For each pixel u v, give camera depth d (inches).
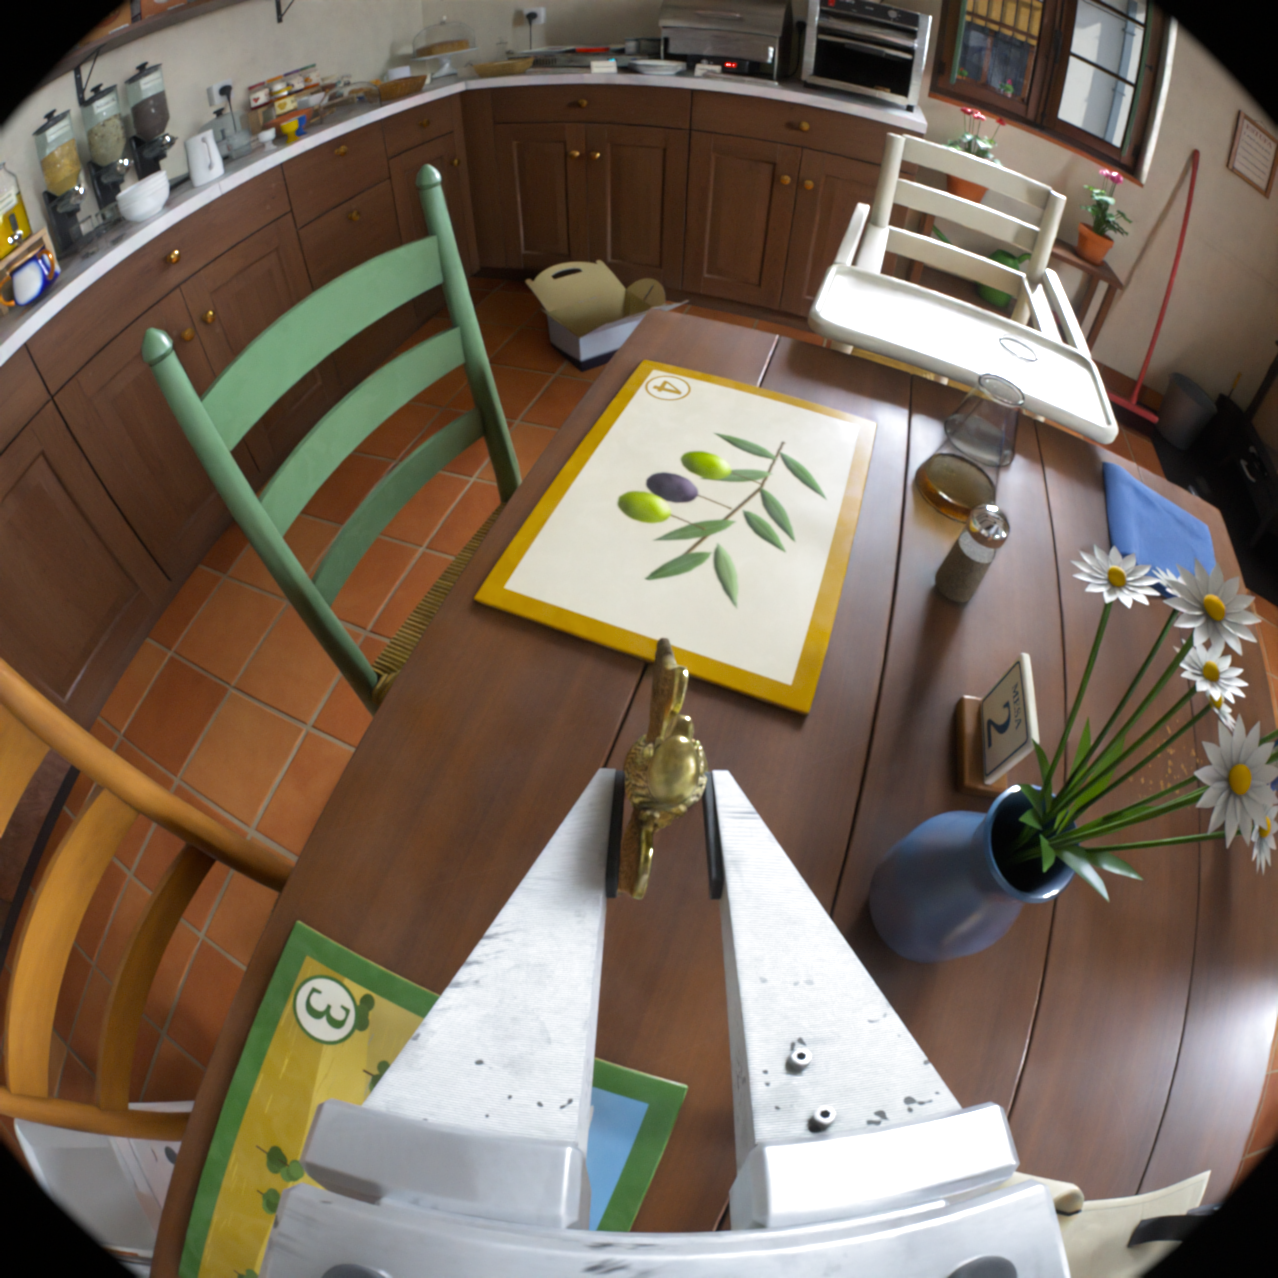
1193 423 69.29
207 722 47.42
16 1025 9.36
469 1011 2.88
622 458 21.41
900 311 27.01
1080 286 72.03
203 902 38.66
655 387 23.82
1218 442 71.53
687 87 54.50
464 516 60.43
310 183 47.88
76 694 41.50
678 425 22.48
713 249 73.77
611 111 60.38
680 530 19.60
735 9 48.89
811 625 17.72
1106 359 79.20
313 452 23.18
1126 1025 10.93
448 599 18.30
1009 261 69.78
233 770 45.11
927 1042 11.58
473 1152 2.01
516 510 20.28
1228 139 35.40
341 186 52.17
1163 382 75.96
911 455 22.38
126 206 31.46
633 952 13.06
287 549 22.55
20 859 33.36
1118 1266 5.93
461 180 71.04
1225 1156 7.00
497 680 16.84
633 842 4.63
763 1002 2.99
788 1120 2.26
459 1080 2.45
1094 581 5.71
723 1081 11.37
